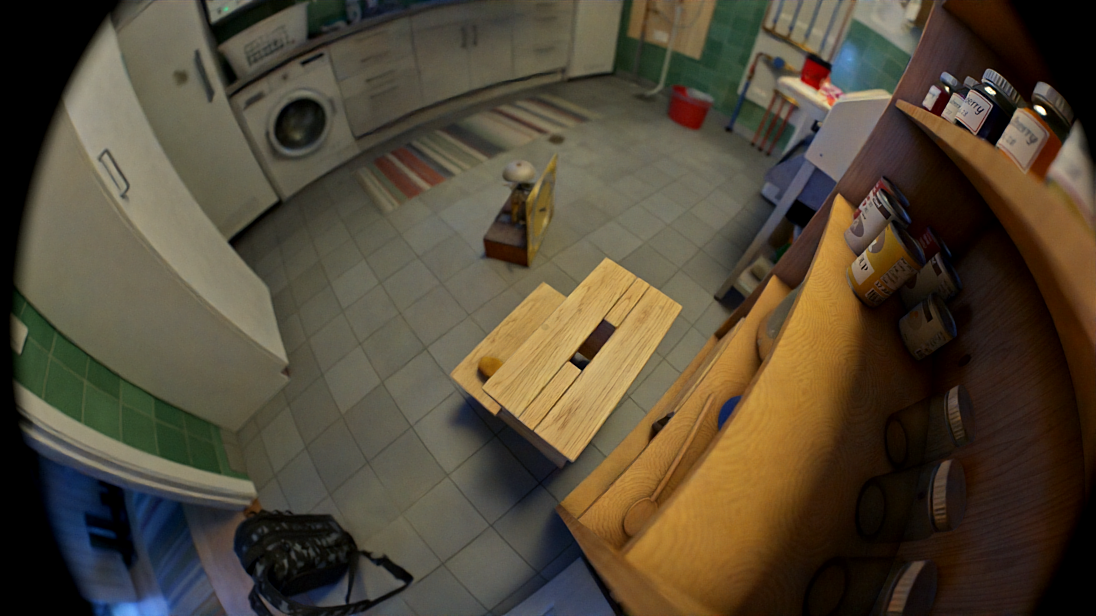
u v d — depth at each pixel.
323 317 1.078
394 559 0.702
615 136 1.869
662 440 0.512
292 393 0.910
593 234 1.372
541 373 0.538
